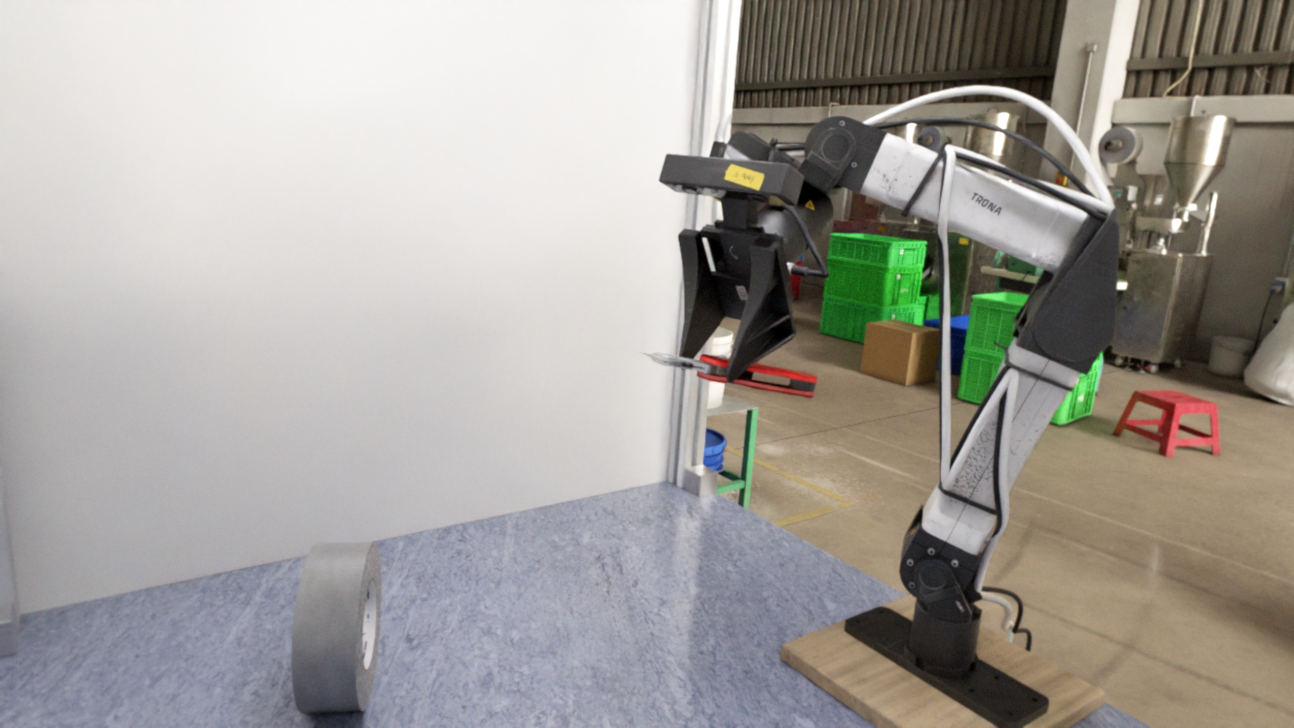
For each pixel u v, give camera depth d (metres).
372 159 0.963
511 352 1.125
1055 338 0.703
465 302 1.070
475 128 1.026
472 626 0.893
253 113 0.882
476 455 1.130
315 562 0.714
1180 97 6.315
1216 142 5.479
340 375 0.998
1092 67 6.582
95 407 0.858
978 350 4.682
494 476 1.154
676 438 1.314
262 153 0.895
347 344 0.994
